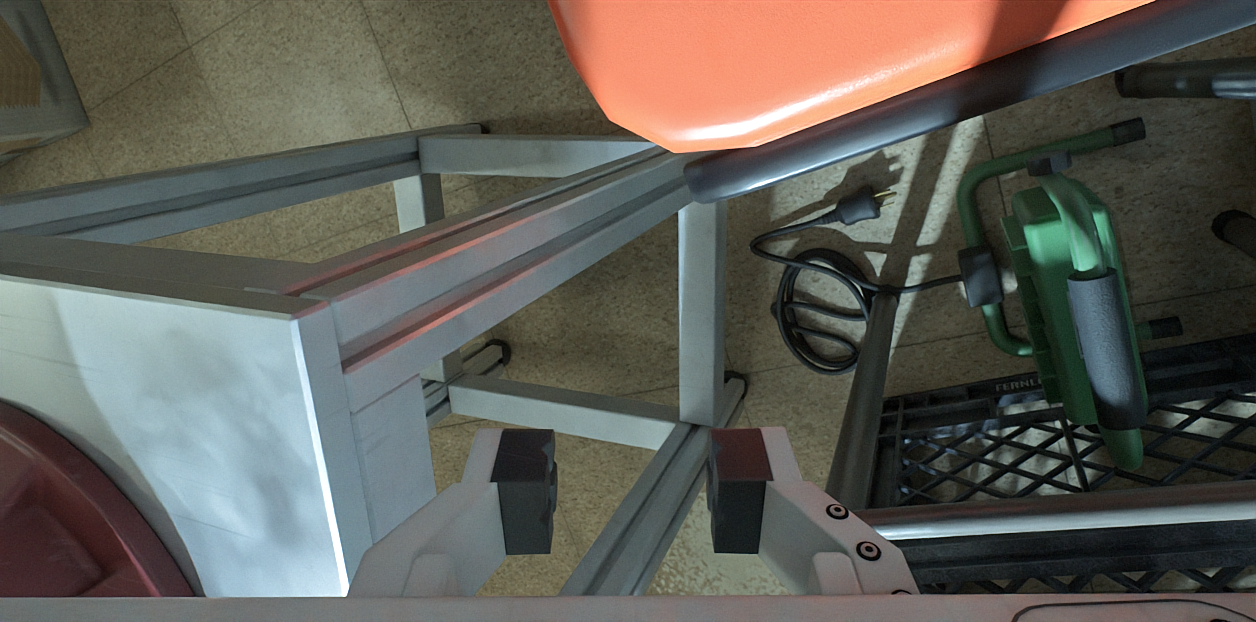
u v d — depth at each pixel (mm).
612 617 88
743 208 757
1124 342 429
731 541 130
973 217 662
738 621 87
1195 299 628
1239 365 581
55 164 1175
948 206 680
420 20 832
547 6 768
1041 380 555
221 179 526
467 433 1014
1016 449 729
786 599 91
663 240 804
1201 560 432
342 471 229
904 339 736
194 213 509
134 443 256
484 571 125
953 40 244
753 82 271
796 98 268
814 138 305
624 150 640
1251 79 396
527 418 783
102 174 1137
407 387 258
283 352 210
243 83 965
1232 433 512
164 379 237
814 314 764
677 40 276
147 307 228
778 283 769
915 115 287
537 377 934
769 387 812
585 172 448
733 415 770
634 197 437
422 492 272
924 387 744
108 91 1071
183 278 252
